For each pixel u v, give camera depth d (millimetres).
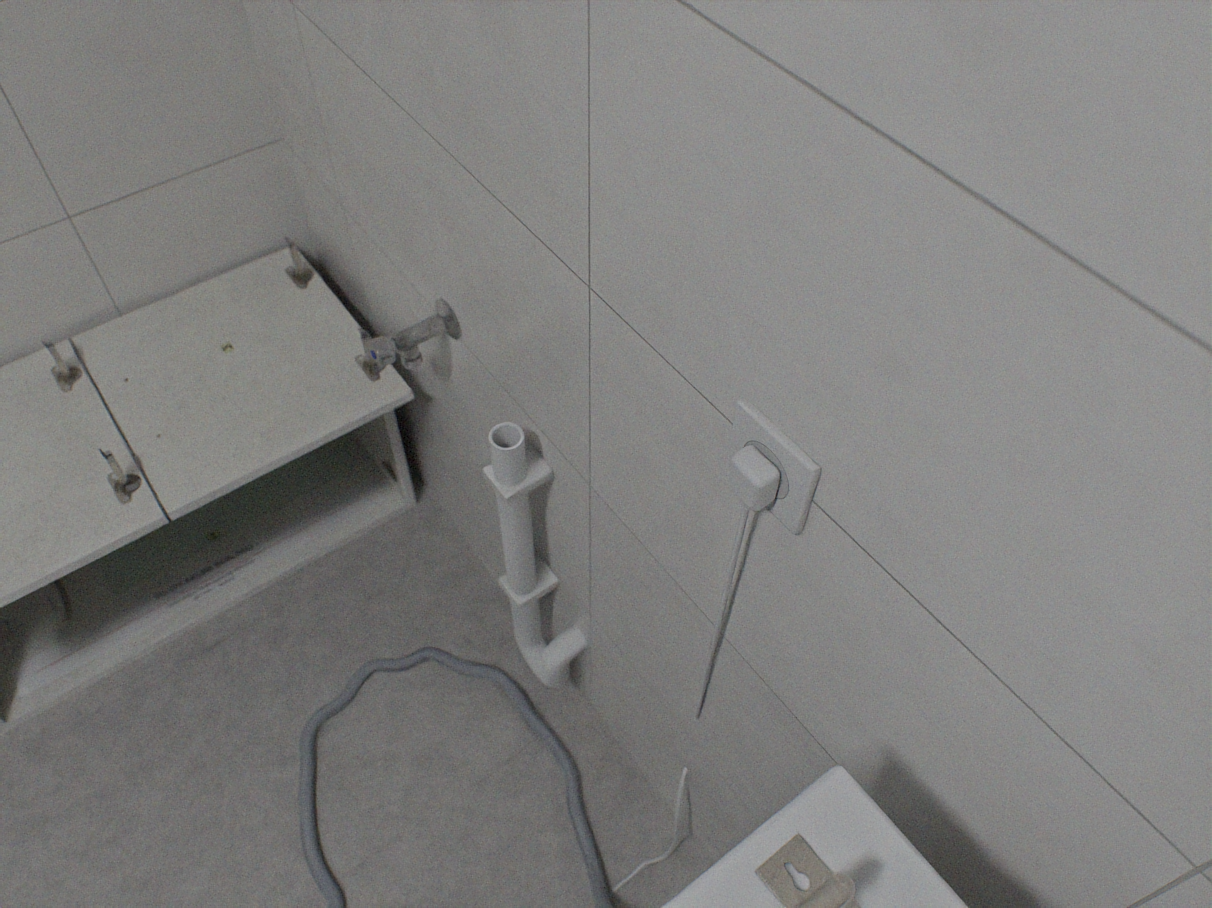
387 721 1542
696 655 1072
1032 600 574
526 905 1378
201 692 1568
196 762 1498
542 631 1604
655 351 816
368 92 1089
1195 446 436
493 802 1466
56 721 1535
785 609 842
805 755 955
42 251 1378
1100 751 588
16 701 1536
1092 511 503
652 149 679
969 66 439
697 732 1193
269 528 1742
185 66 1333
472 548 1742
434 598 1679
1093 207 422
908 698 743
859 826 626
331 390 1418
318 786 1478
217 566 1691
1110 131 399
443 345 1307
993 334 502
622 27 641
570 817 1444
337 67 1134
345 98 1162
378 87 1056
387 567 1716
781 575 819
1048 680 596
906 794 819
